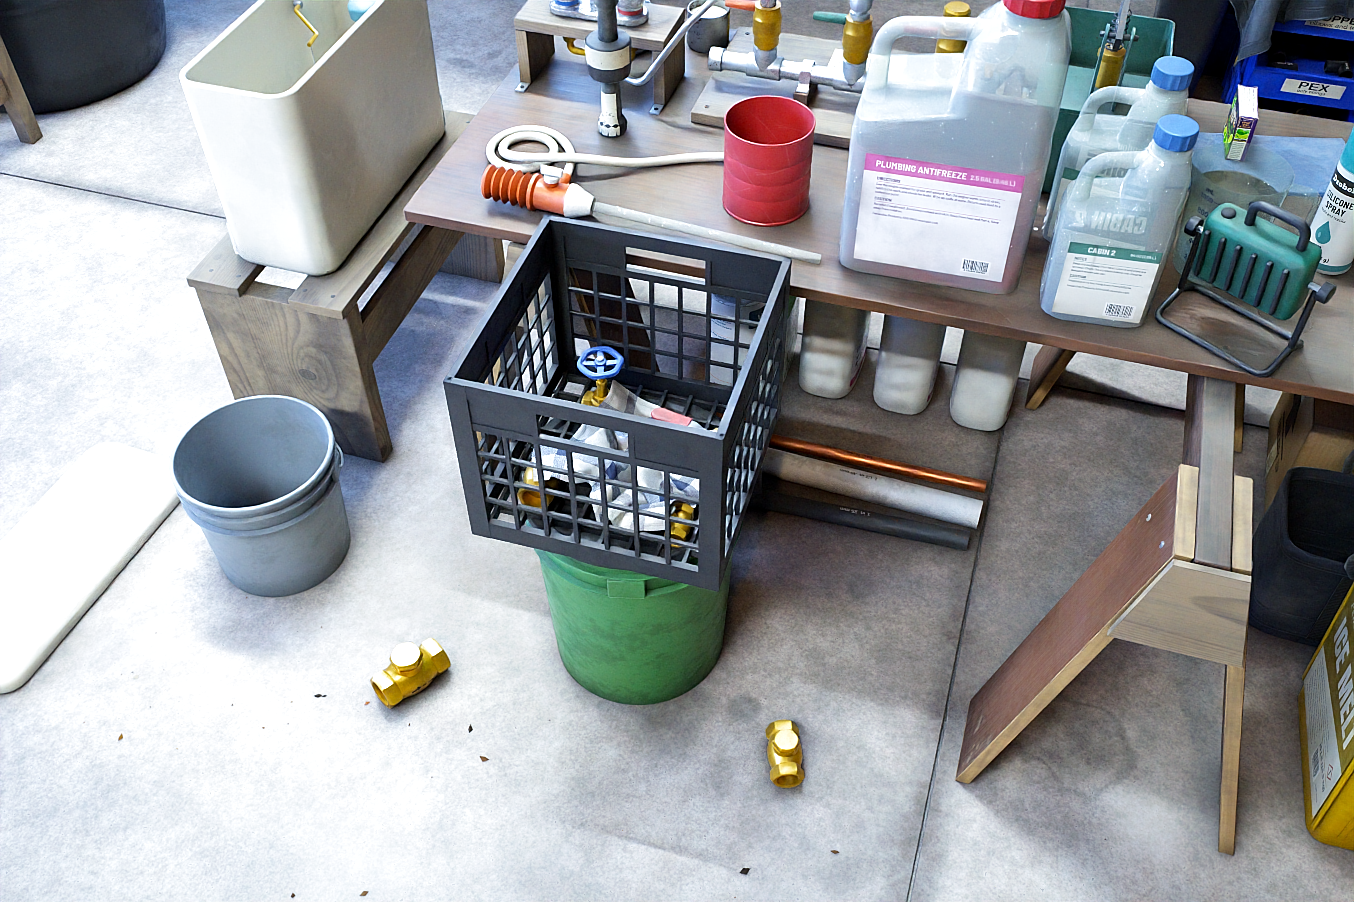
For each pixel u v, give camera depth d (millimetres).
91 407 2367
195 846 1768
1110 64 1705
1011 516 2164
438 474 2243
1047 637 1682
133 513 2148
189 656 1985
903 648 1982
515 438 1494
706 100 1940
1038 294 1649
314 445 2091
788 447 2262
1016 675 1745
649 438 1427
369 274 2057
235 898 1717
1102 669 1953
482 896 1715
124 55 3060
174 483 1917
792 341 2379
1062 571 2083
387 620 2029
